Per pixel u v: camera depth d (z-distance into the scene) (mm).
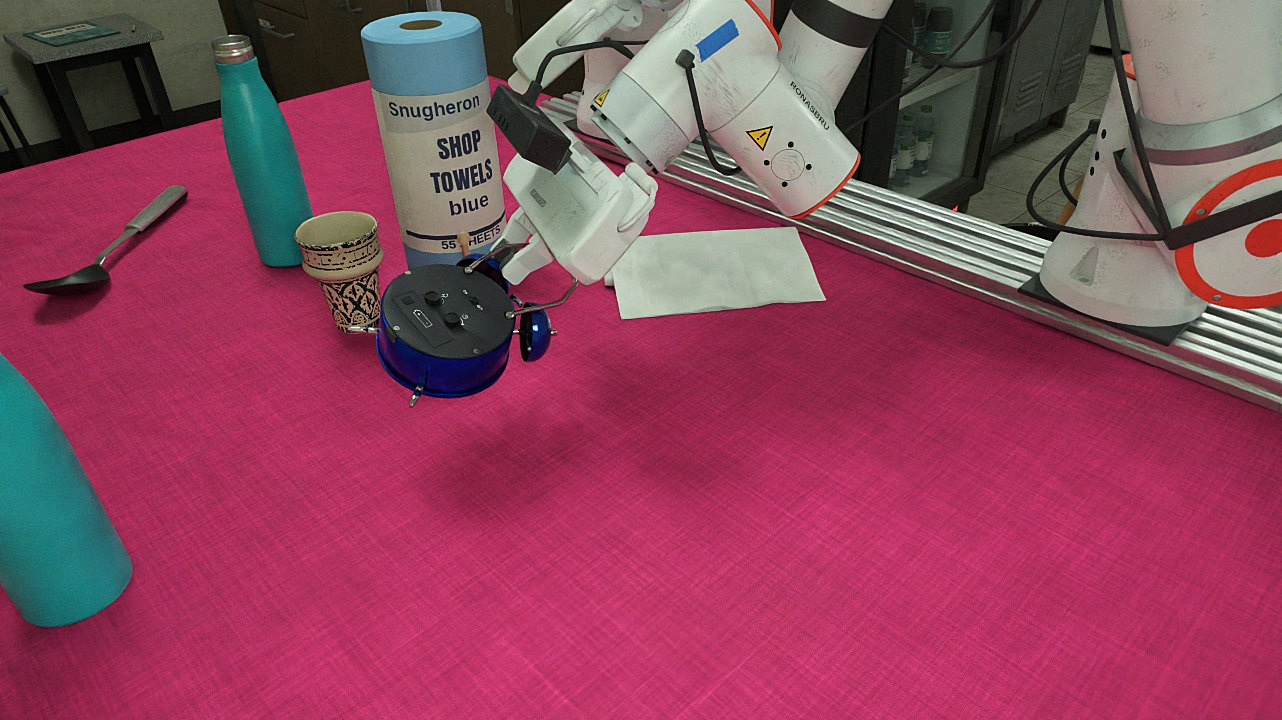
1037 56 2897
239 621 588
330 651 566
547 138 611
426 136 843
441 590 605
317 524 662
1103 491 668
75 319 924
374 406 783
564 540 641
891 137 2124
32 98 3157
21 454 519
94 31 2937
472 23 838
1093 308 804
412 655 561
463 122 849
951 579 601
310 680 548
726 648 559
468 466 712
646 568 617
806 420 749
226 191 1199
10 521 530
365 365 837
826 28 722
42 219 1138
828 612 580
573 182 682
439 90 822
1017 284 871
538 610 588
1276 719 508
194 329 901
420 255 926
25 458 522
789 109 673
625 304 912
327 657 562
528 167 747
